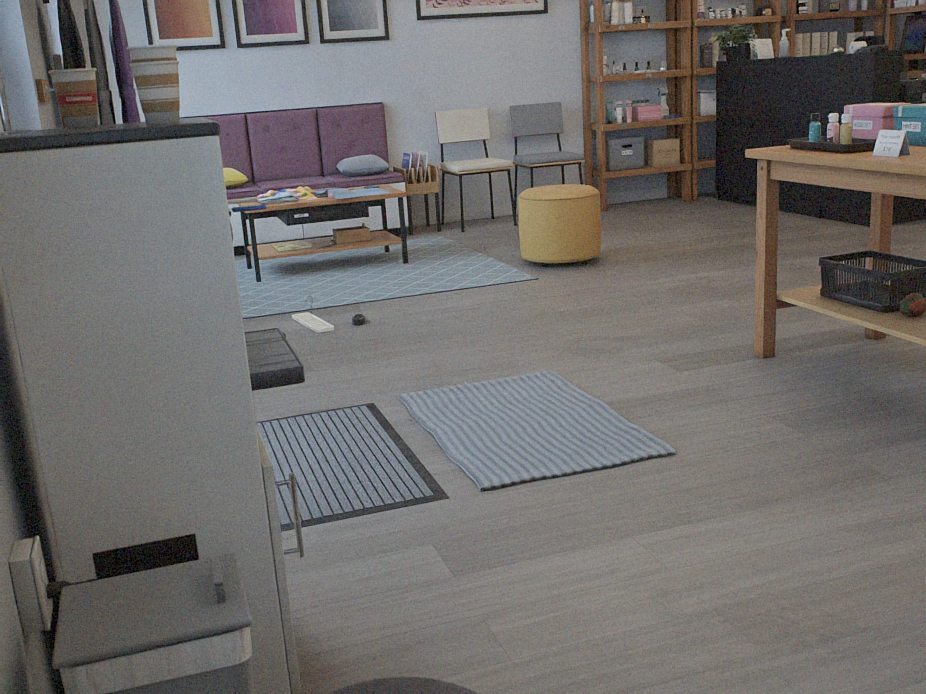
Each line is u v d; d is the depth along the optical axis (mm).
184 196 1472
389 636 2016
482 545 2374
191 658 1277
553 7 7372
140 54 1459
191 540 1601
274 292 5384
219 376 1554
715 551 2270
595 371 3649
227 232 1505
